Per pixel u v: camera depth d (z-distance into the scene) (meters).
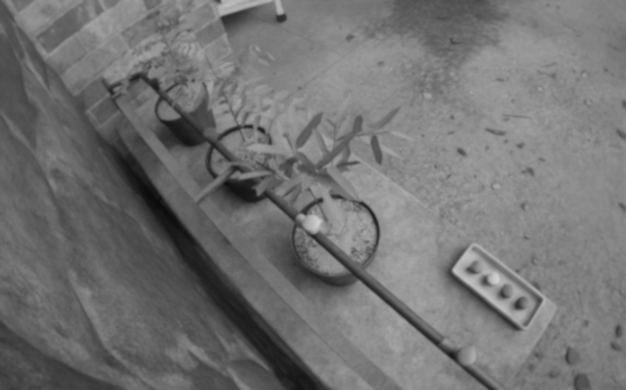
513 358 0.514
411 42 1.873
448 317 0.583
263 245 0.730
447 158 1.414
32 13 0.751
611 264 1.016
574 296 0.998
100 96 1.077
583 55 1.626
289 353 1.099
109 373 0.185
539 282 1.061
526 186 1.272
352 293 0.643
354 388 0.547
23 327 0.135
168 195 0.848
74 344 0.171
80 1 0.841
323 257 0.561
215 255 0.736
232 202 0.803
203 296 0.676
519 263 1.117
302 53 1.958
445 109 1.561
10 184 0.212
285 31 2.123
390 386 0.400
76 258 0.262
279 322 0.636
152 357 0.243
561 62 1.621
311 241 0.580
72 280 0.242
